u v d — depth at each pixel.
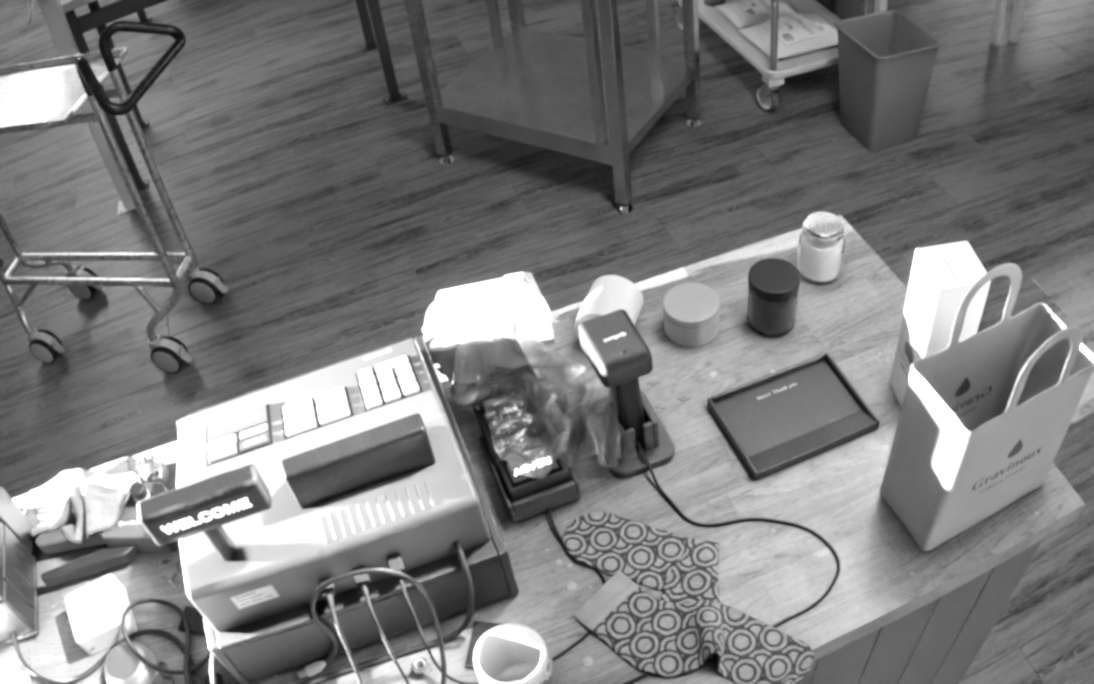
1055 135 3.145
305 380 1.212
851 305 1.393
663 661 1.036
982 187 2.970
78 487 1.236
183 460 1.105
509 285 1.310
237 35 4.287
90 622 1.088
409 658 1.074
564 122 2.981
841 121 3.250
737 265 1.475
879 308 1.383
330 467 0.981
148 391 2.702
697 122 3.341
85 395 2.717
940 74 3.463
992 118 3.239
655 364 1.353
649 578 1.117
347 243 3.071
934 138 3.175
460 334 1.278
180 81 4.042
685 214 2.999
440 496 1.006
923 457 1.029
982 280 0.946
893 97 2.978
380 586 1.028
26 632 1.096
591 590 1.117
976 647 1.435
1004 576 1.230
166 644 1.104
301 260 3.038
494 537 1.061
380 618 1.051
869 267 1.445
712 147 3.233
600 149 2.891
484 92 3.156
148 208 3.362
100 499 1.205
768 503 1.175
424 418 1.086
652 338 1.388
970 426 1.163
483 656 0.971
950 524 1.072
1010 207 2.890
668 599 1.094
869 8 3.159
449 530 1.017
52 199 3.515
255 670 1.040
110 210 3.392
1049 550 2.042
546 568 1.144
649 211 3.026
